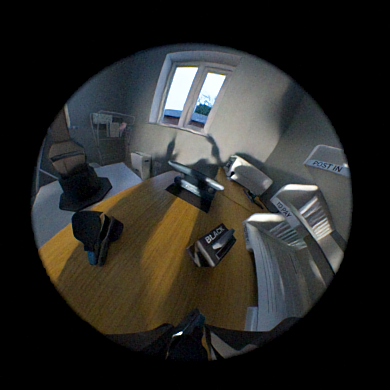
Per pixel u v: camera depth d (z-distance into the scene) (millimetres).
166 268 69
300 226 53
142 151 1135
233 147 713
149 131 881
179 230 111
